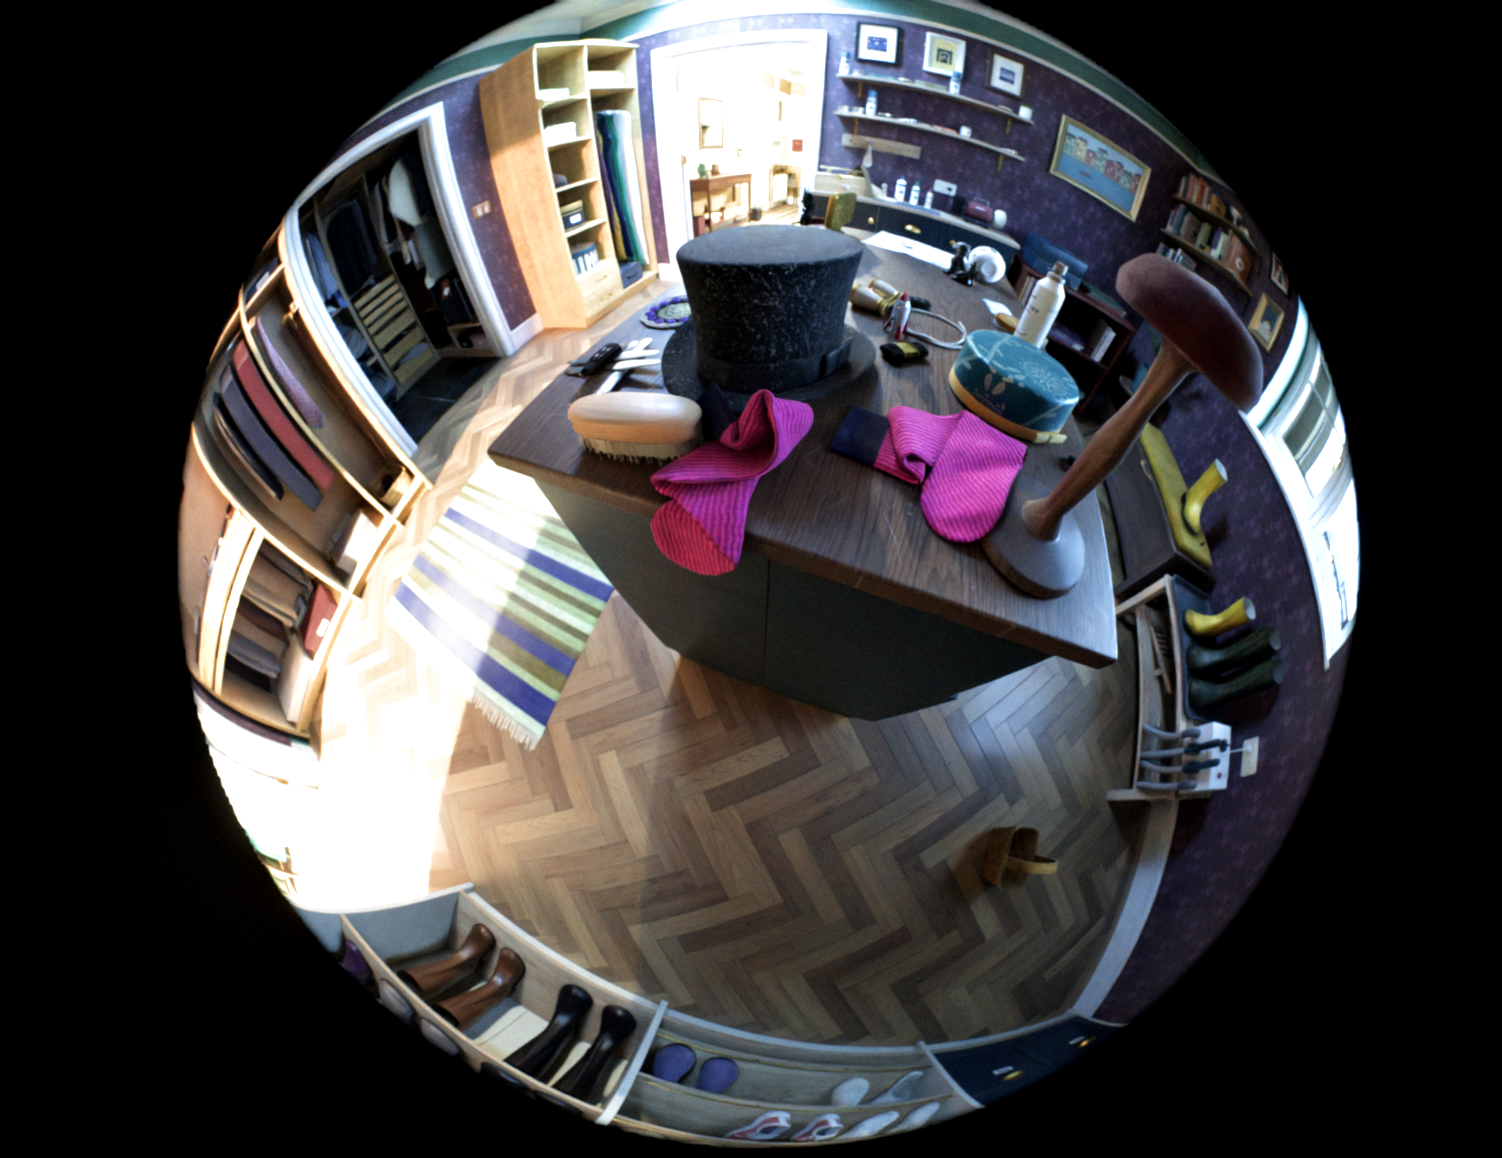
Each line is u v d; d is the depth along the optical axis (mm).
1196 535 855
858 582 282
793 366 346
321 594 931
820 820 885
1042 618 251
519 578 1226
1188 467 1059
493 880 683
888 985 576
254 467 406
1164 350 110
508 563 1256
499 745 928
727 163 3108
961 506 289
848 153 1392
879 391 380
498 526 1340
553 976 484
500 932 532
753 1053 389
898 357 406
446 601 1160
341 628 1026
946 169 1266
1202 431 937
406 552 1270
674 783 930
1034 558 258
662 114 1280
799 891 774
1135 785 731
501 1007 307
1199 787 433
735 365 339
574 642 1121
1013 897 693
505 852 747
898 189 1452
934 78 708
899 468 314
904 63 672
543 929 625
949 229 1372
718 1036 429
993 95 652
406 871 590
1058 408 308
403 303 1591
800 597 389
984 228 1373
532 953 517
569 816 847
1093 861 695
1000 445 317
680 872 793
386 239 956
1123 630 1150
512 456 328
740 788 931
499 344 1996
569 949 602
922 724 1021
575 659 1095
